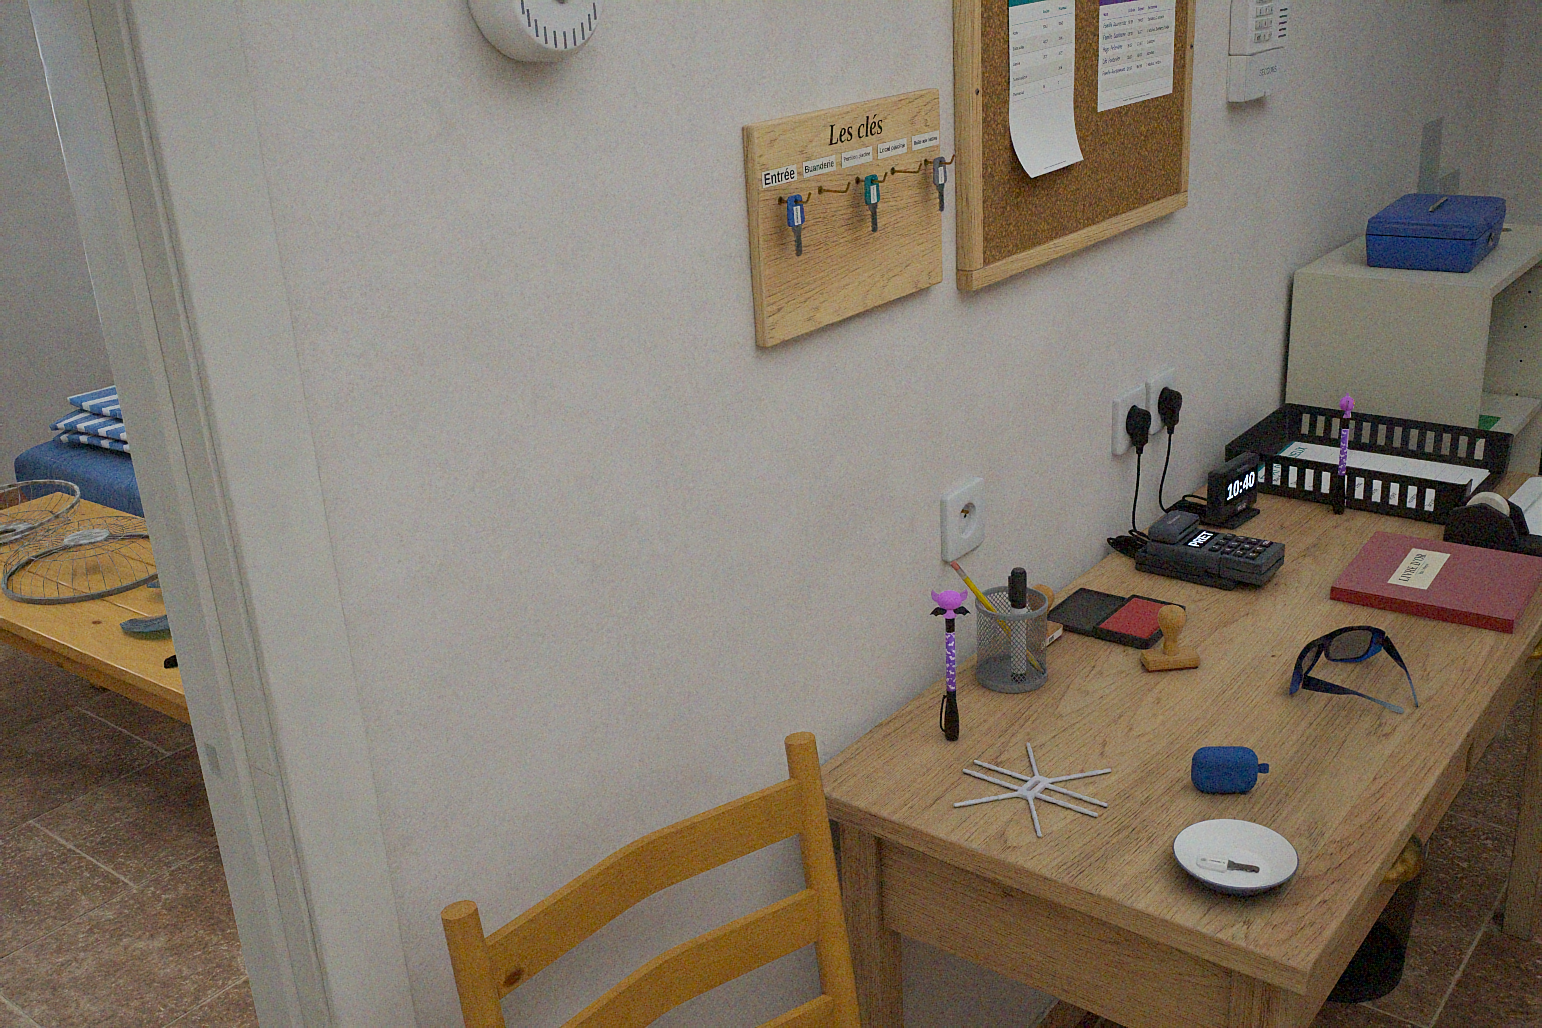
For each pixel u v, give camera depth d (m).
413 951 1.173
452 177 1.067
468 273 1.094
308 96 0.964
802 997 1.647
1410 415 2.375
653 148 1.223
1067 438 1.912
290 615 1.011
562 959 1.316
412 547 1.099
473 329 1.107
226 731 1.041
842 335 1.480
